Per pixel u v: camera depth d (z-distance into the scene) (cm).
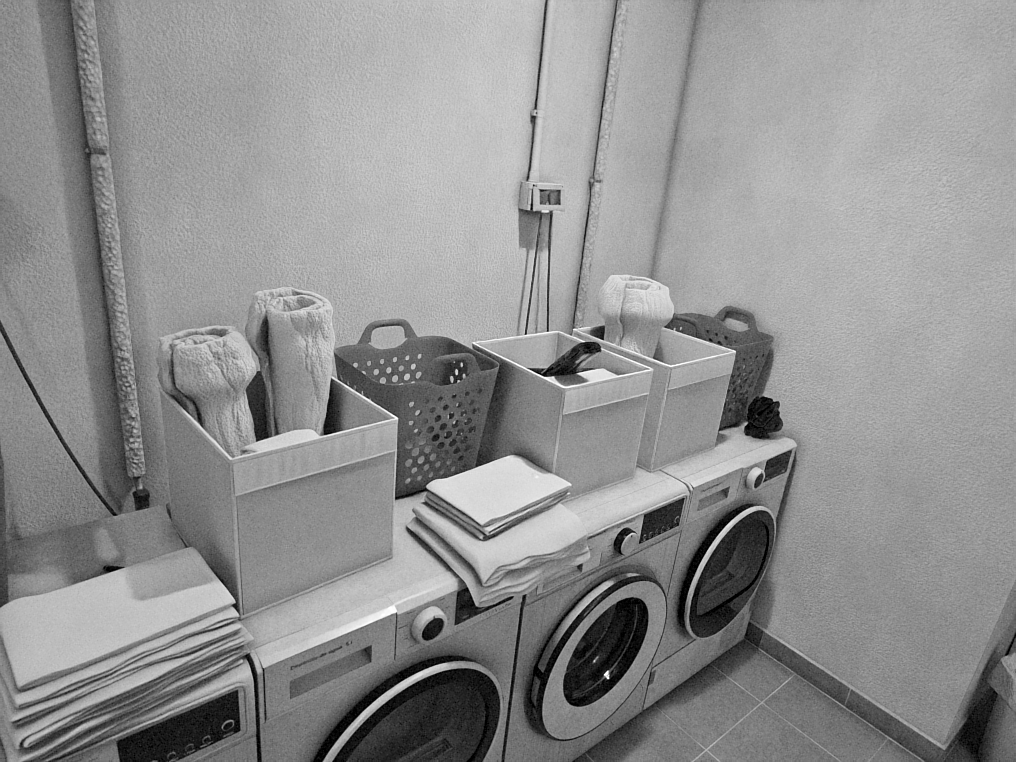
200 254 151.2
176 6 132.9
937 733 201.1
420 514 146.3
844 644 220.1
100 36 126.8
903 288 189.9
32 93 123.2
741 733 208.1
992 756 201.0
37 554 129.1
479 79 182.2
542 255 218.9
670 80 230.1
